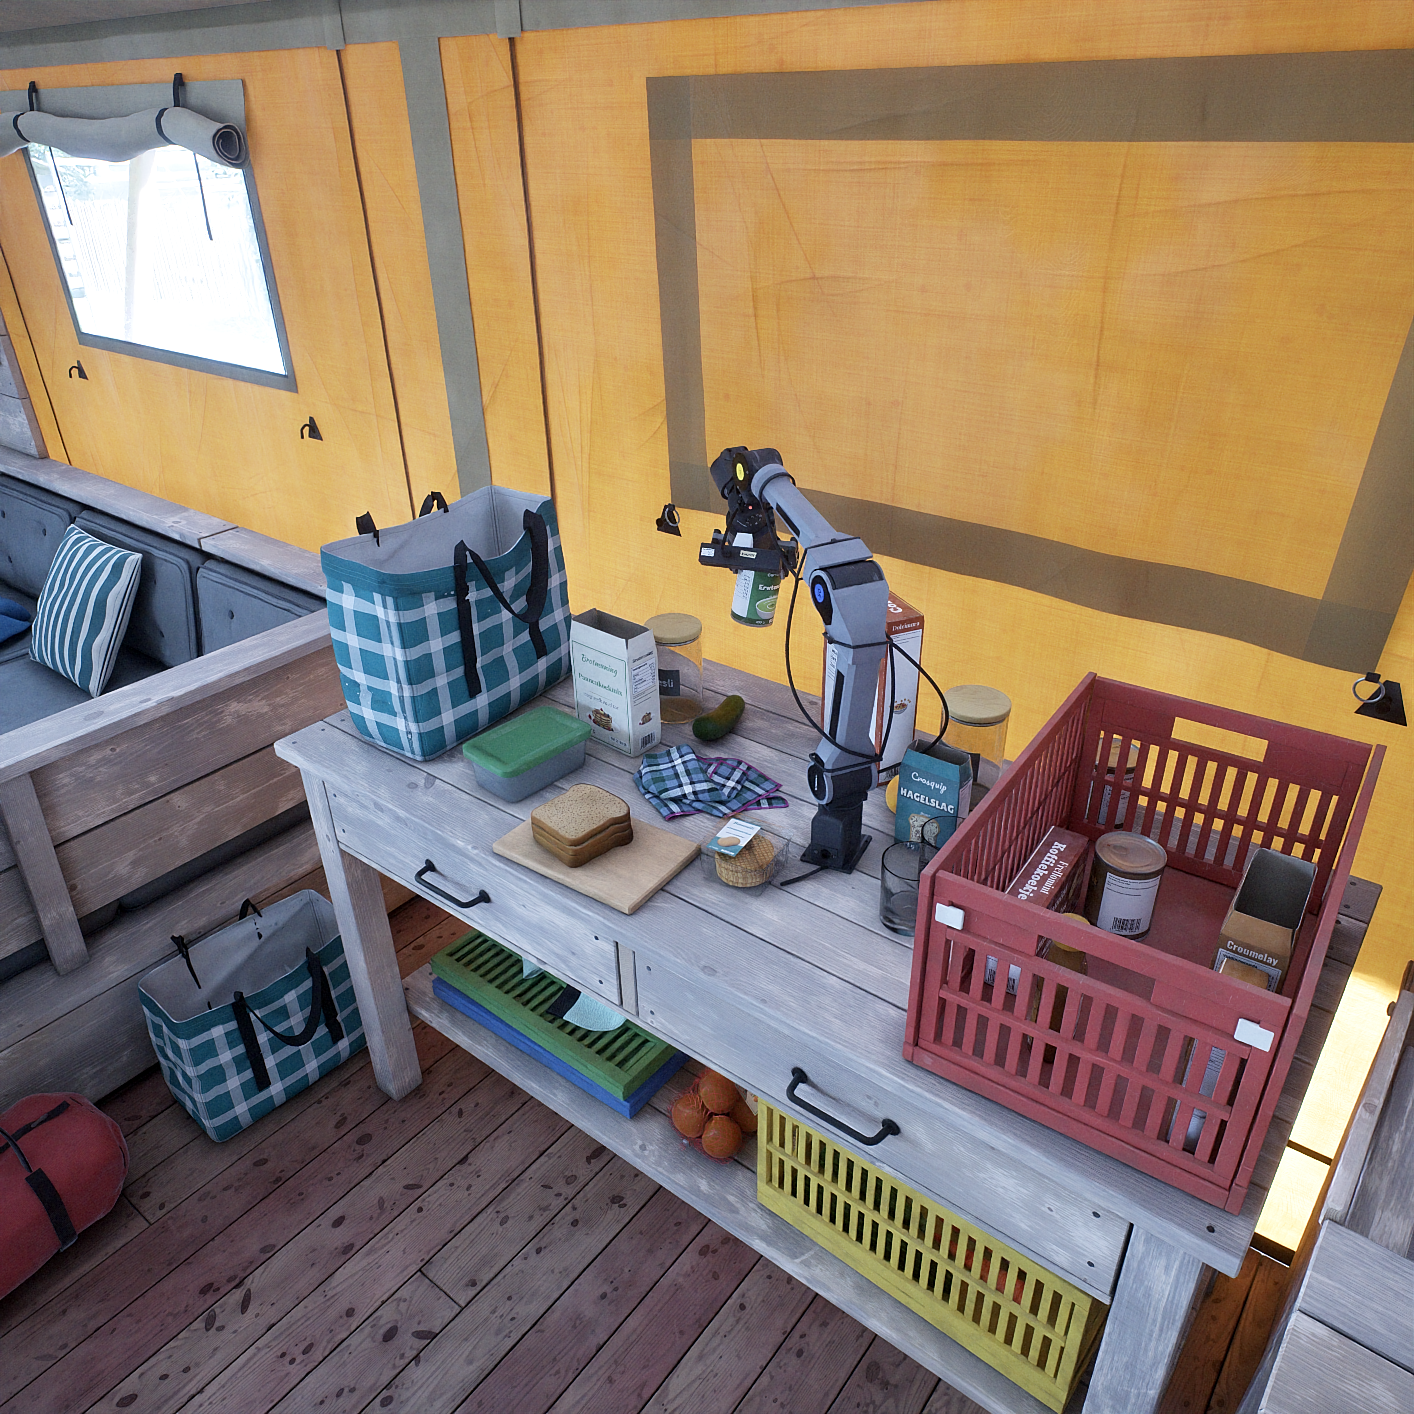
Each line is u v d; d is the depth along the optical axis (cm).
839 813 151.4
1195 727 161.7
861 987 133.9
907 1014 119.6
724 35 163.6
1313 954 98.5
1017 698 178.6
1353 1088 169.5
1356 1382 75.7
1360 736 147.8
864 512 180.8
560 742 172.2
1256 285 132.6
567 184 193.6
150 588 304.3
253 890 241.7
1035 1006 119.0
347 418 264.4
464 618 175.2
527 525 182.3
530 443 226.8
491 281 215.0
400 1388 176.2
